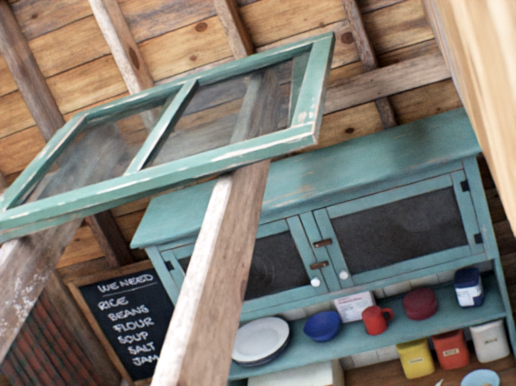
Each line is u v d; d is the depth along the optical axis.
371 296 2.746
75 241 3.065
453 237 2.365
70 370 2.984
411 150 2.314
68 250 3.091
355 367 3.043
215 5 2.381
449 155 2.193
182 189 2.707
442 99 2.619
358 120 2.690
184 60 2.641
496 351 2.746
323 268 2.458
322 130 2.722
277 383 2.851
